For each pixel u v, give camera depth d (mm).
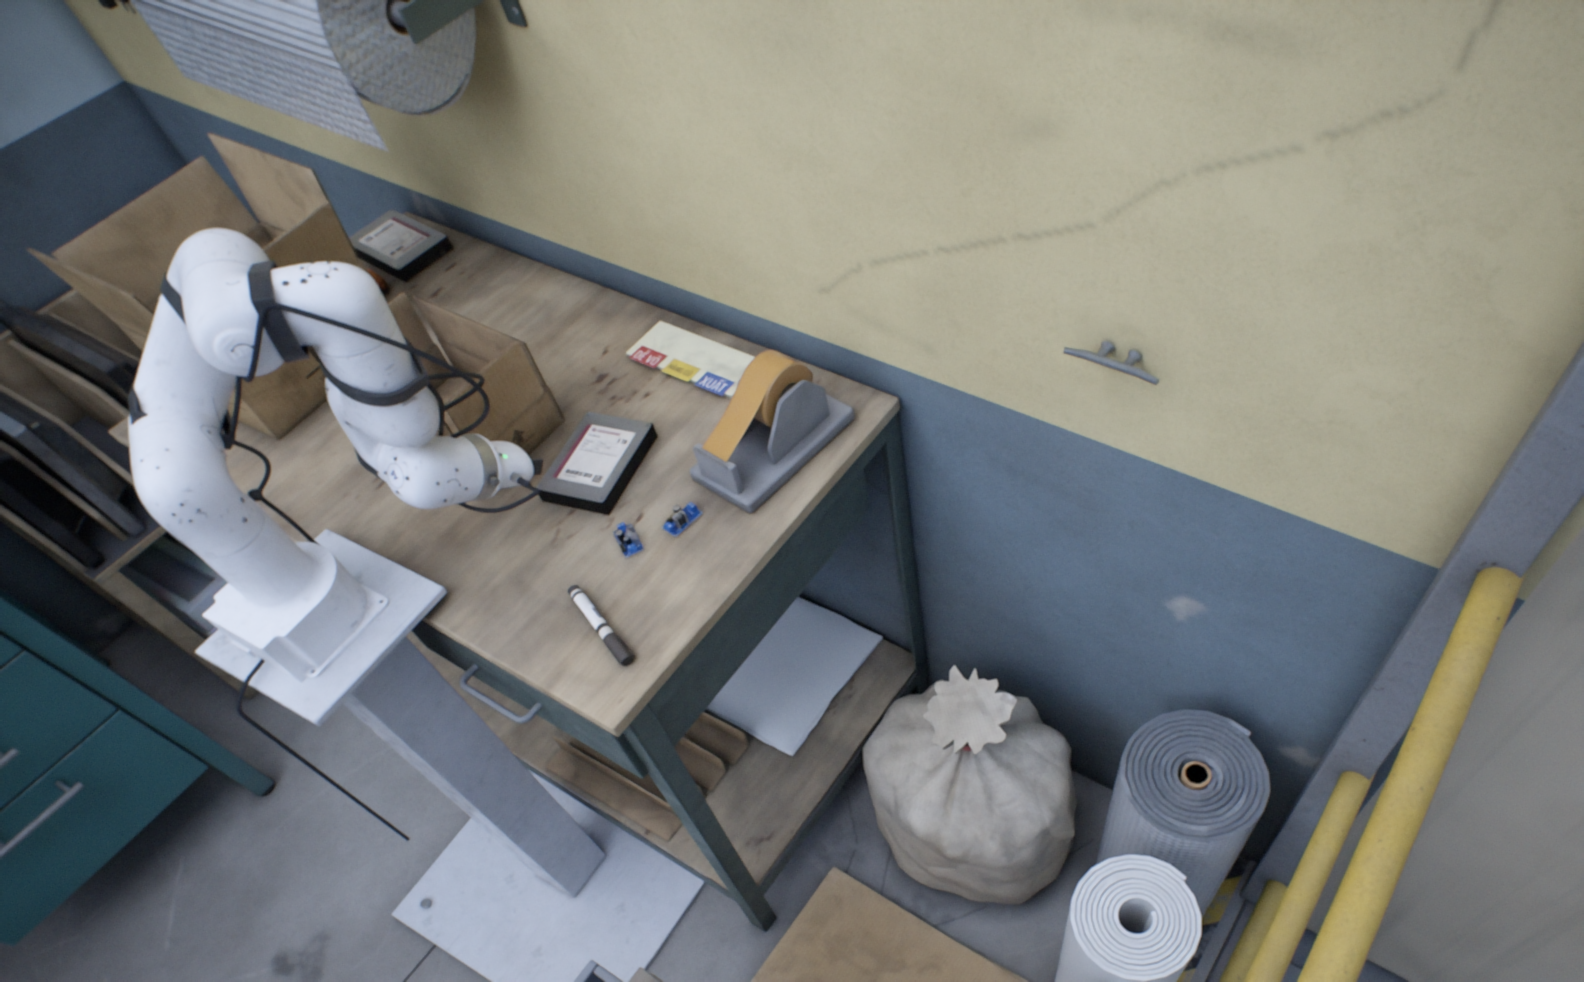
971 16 895
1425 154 777
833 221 1186
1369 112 776
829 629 1987
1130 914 1390
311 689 1168
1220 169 876
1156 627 1458
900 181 1084
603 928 1880
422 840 2026
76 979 1936
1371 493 1057
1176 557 1313
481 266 1618
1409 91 751
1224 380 1050
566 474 1313
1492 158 755
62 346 1794
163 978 1920
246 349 901
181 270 926
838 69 1016
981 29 899
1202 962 1759
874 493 1602
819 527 1408
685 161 1247
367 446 1106
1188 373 1069
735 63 1084
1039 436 1279
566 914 1901
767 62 1059
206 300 884
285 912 1969
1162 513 1263
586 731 1266
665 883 1916
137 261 1398
